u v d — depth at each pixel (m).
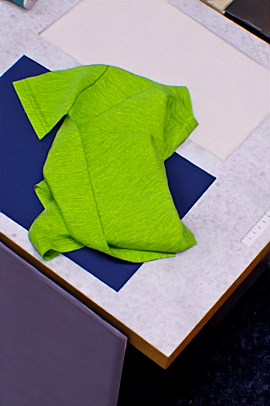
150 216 1.233
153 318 1.193
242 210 1.279
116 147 1.275
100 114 1.322
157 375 2.013
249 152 1.325
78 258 1.225
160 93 1.317
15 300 1.327
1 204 1.256
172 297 1.209
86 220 1.224
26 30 1.404
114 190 1.256
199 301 1.209
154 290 1.212
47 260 1.219
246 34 1.429
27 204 1.259
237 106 1.361
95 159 1.276
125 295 1.206
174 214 1.226
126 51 1.397
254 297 2.117
